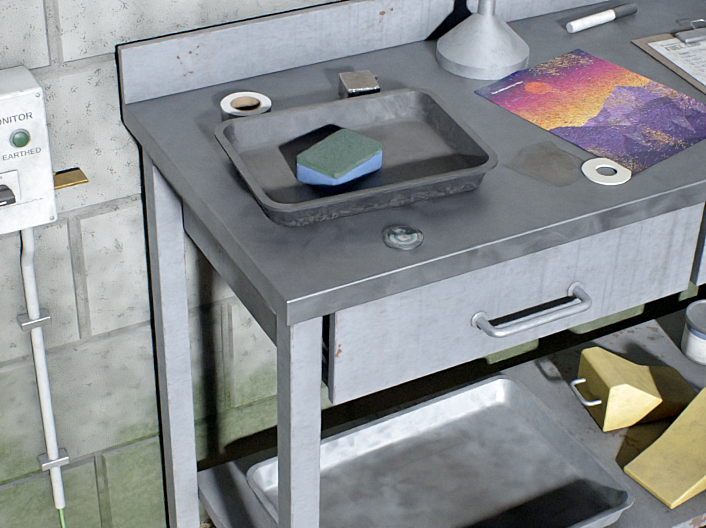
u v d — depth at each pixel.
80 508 2.204
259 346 2.206
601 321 2.594
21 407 2.039
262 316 1.708
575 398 2.405
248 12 1.870
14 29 1.718
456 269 1.558
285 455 1.653
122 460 2.193
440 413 2.324
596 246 1.675
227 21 1.861
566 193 1.653
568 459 2.260
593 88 1.875
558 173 1.690
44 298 1.956
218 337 2.154
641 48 1.982
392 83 1.876
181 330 2.010
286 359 1.564
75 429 2.112
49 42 1.758
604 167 1.705
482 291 1.619
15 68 1.736
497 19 1.900
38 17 1.725
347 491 2.196
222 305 2.132
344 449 2.245
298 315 1.478
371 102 1.757
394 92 1.770
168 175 1.717
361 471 2.235
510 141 1.753
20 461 2.093
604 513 2.105
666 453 2.247
